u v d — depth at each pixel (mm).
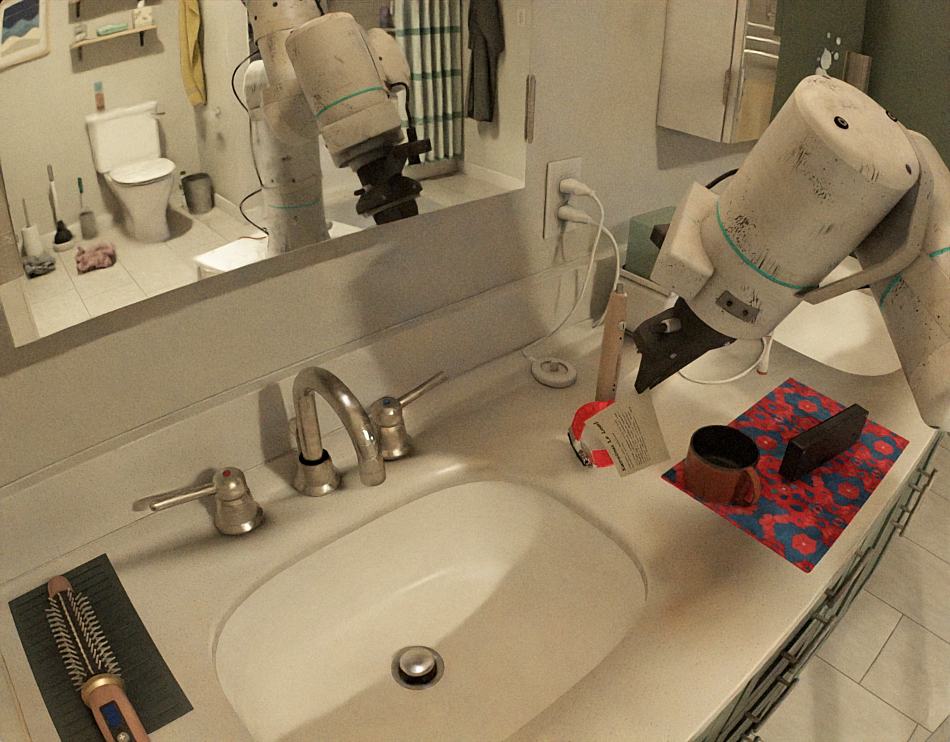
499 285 947
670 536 695
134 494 670
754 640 582
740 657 567
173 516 697
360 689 716
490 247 902
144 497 681
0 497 560
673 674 555
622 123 966
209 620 587
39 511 594
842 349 1347
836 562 658
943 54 1036
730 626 597
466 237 865
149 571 629
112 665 489
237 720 503
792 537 690
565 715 523
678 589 636
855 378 962
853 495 743
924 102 1121
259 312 710
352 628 778
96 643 509
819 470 782
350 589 774
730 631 592
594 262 1035
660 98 990
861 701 1398
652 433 667
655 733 507
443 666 745
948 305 360
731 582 642
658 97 994
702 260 469
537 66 809
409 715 691
